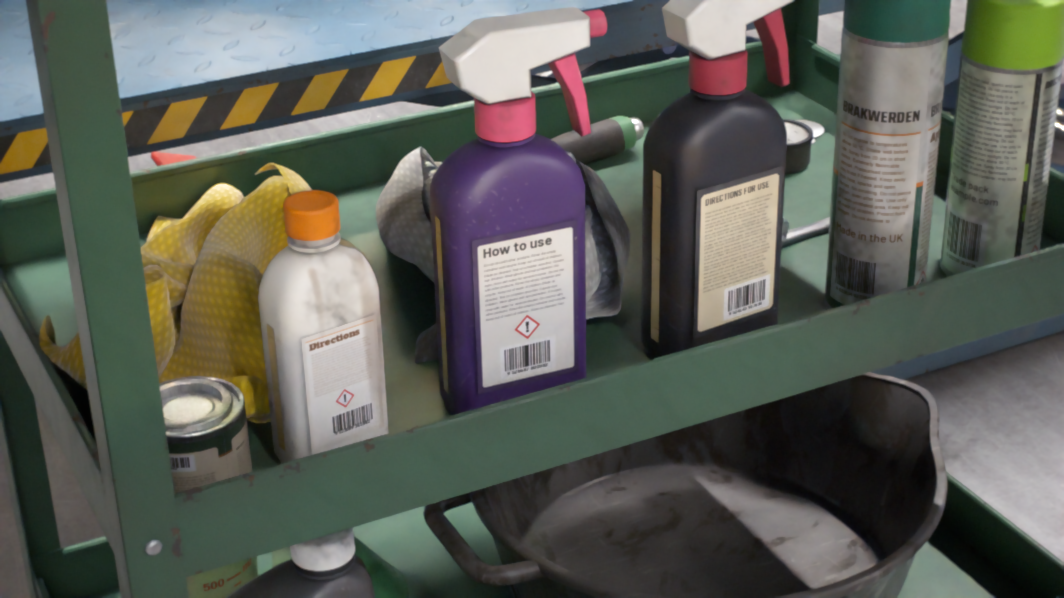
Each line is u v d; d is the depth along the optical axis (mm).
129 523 919
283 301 968
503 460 1018
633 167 1401
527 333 1048
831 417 1503
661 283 1100
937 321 1132
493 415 1001
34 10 797
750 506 1508
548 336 1055
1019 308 1162
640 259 1263
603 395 1032
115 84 817
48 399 1065
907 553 1272
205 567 955
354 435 1022
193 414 989
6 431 1335
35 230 1277
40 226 1278
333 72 1464
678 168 1053
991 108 1153
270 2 1583
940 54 1090
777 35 1066
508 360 1051
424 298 1219
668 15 1032
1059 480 1889
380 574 1387
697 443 1559
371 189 1376
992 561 1436
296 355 980
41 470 1362
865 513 1478
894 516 1435
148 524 925
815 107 1501
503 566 1266
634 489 1533
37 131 1371
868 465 1474
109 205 841
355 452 968
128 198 844
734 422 1548
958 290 1129
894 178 1117
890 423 1466
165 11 1568
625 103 1463
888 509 1447
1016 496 1865
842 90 1116
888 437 1461
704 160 1053
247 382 1054
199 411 992
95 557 1415
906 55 1079
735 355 1065
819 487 1520
